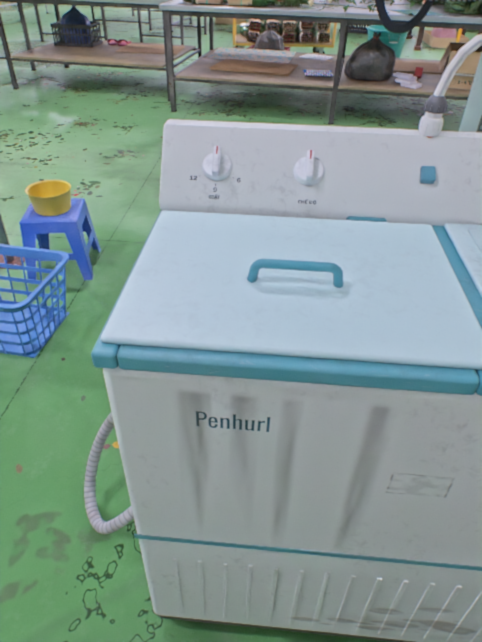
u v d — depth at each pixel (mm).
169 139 857
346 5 3972
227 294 652
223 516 772
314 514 746
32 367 1737
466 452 628
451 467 649
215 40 7392
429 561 802
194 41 7286
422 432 612
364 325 605
